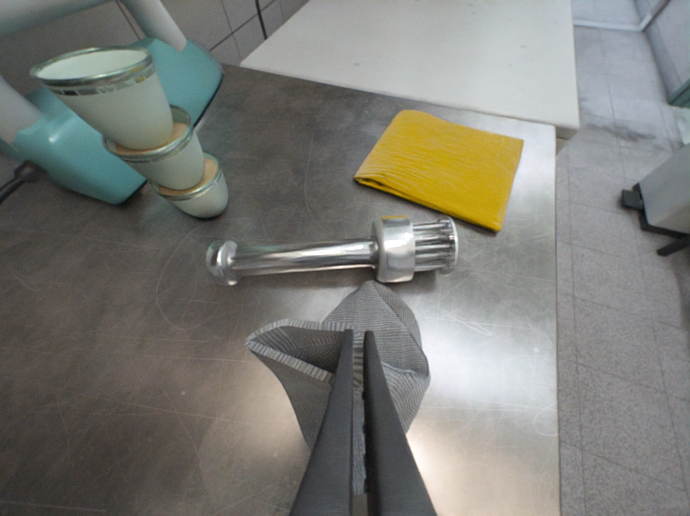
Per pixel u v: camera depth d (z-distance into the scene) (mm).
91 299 218
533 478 157
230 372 188
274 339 135
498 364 188
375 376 74
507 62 416
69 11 217
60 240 248
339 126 327
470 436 168
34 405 180
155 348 198
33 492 158
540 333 199
